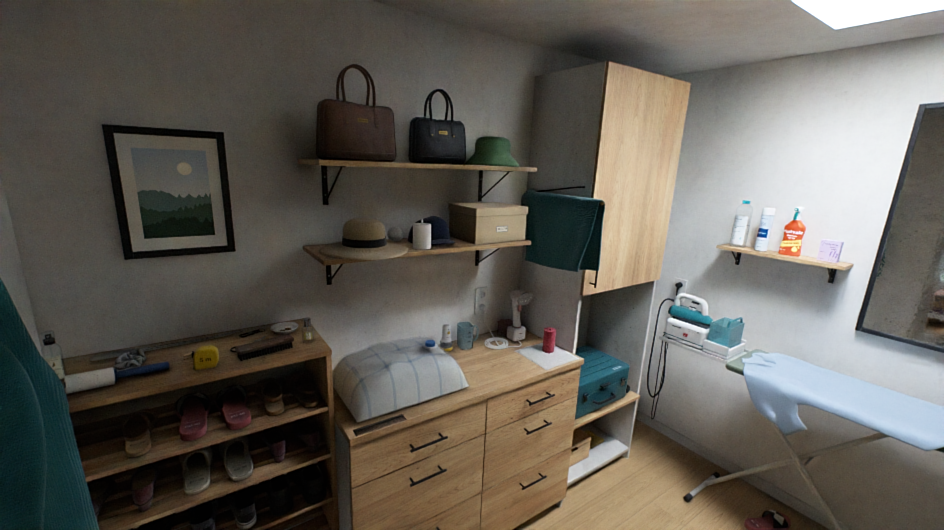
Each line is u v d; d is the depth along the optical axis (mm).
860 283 2022
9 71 1131
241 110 1452
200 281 1498
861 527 2120
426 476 1656
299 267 1685
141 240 1362
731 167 2437
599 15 1676
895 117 1865
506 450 1902
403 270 1960
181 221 1412
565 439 2152
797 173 2181
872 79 1912
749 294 2430
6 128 1151
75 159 1243
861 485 2102
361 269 1839
